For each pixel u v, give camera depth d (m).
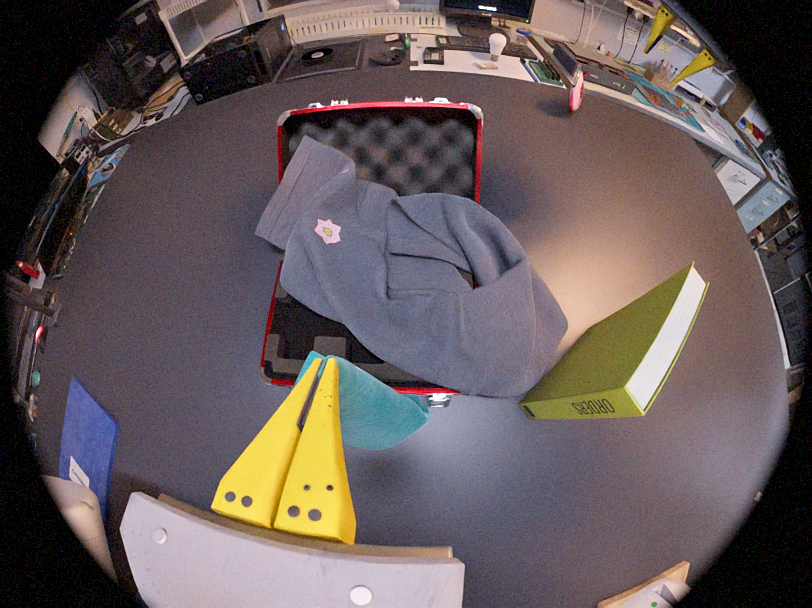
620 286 0.380
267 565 0.052
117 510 0.247
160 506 0.059
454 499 0.289
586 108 0.560
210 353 0.353
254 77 0.666
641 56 0.873
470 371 0.257
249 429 0.318
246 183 0.465
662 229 0.423
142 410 0.318
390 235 0.324
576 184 0.453
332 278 0.302
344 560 0.057
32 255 0.520
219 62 0.578
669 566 0.206
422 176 0.362
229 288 0.389
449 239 0.331
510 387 0.281
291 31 0.874
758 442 0.253
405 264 0.324
